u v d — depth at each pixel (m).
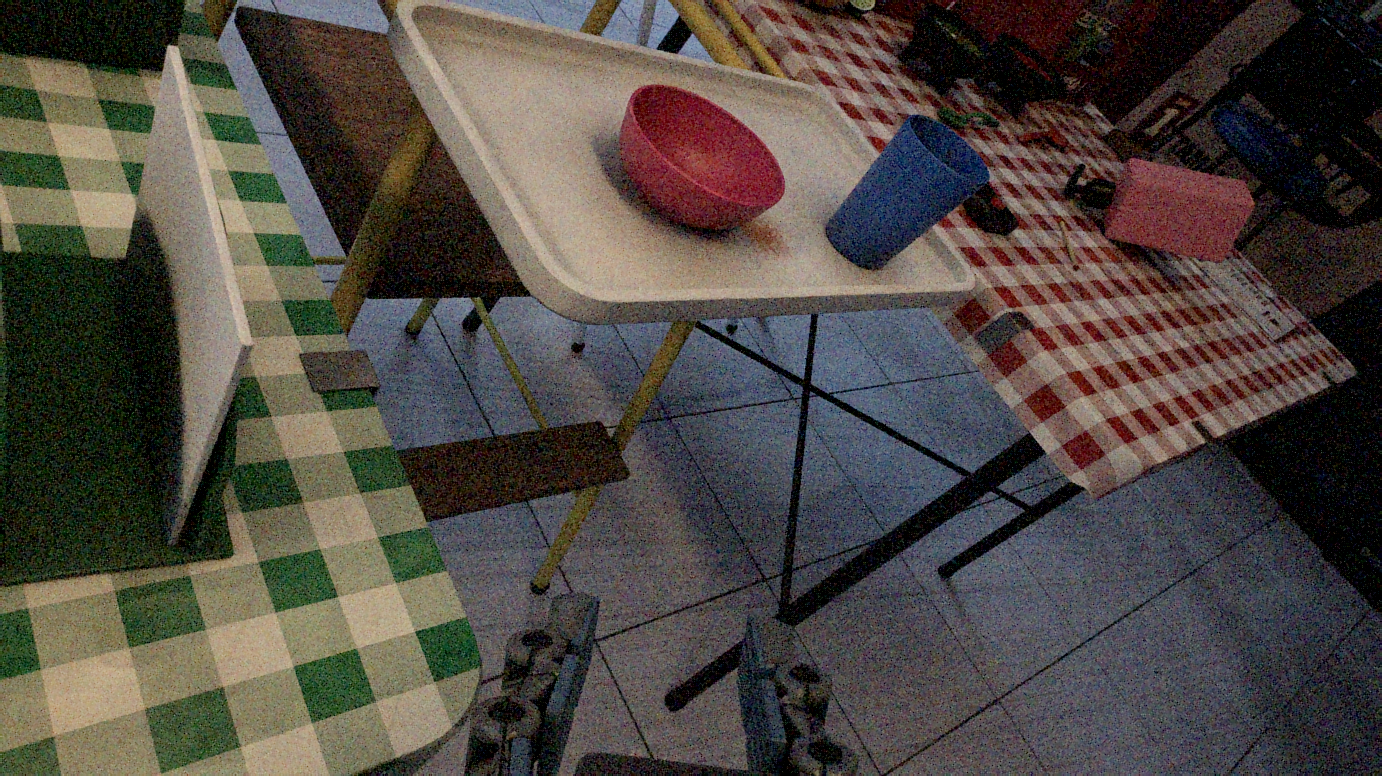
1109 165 1.263
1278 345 1.129
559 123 0.534
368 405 0.362
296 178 1.468
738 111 0.679
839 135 0.746
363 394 0.364
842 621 1.482
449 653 0.315
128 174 0.373
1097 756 1.605
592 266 0.463
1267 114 2.668
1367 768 2.061
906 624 1.560
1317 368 1.155
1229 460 2.808
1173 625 2.019
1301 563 2.596
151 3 0.390
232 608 0.287
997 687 1.581
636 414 0.967
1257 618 2.247
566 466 0.940
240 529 0.304
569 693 0.211
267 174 0.413
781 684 0.225
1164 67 2.853
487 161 0.445
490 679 1.106
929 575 1.678
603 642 1.218
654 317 0.462
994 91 1.191
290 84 0.708
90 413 0.300
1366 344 2.572
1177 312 1.000
